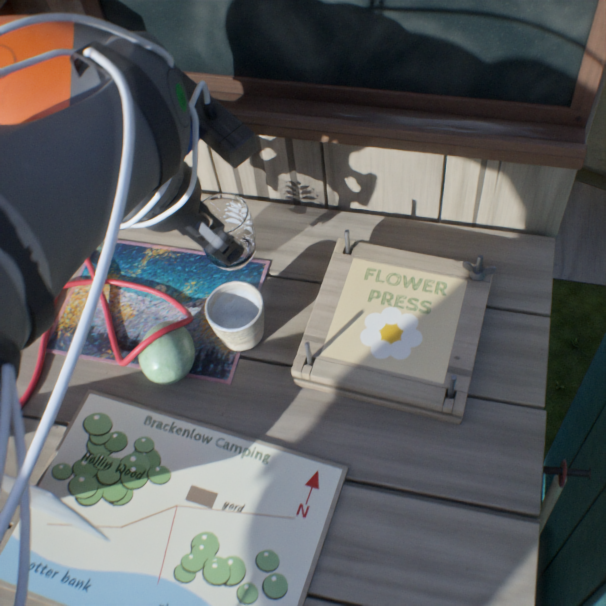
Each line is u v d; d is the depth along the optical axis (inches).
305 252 34.94
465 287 31.35
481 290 31.21
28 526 12.55
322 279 33.98
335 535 27.40
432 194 34.50
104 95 18.27
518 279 33.11
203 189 38.14
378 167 33.85
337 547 27.15
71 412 31.17
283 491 28.28
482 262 33.80
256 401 30.76
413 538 27.11
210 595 26.34
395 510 27.74
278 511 27.86
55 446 30.34
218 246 28.28
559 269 70.13
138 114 18.88
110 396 31.23
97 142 17.68
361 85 29.24
